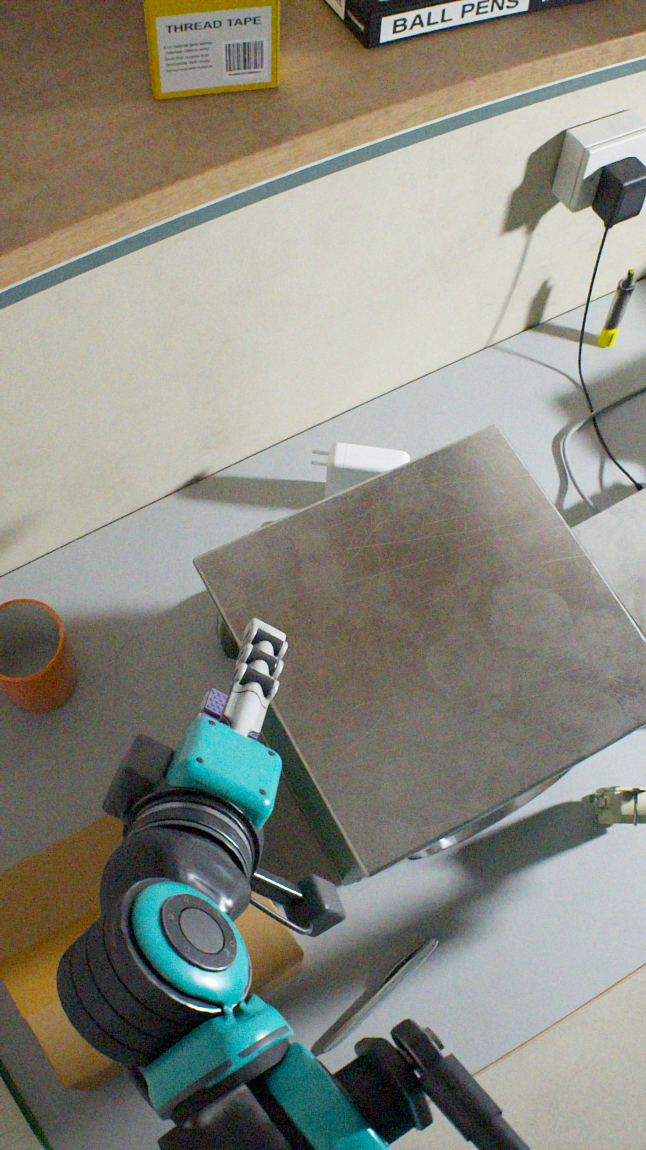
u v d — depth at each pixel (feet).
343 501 3.036
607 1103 5.404
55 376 3.117
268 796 1.838
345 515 3.018
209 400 3.623
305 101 1.705
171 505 3.934
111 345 3.137
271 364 3.638
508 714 2.789
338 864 3.289
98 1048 1.511
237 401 3.713
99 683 3.645
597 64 1.854
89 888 2.971
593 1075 5.472
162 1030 1.485
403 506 3.035
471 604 2.916
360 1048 1.453
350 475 3.754
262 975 2.885
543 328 4.319
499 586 2.940
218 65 1.649
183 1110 1.438
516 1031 3.197
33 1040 3.144
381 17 1.711
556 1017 3.216
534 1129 5.347
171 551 3.857
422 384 4.183
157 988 1.451
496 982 3.262
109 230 1.623
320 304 3.501
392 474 3.077
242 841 1.790
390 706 2.791
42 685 3.382
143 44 1.767
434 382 4.189
